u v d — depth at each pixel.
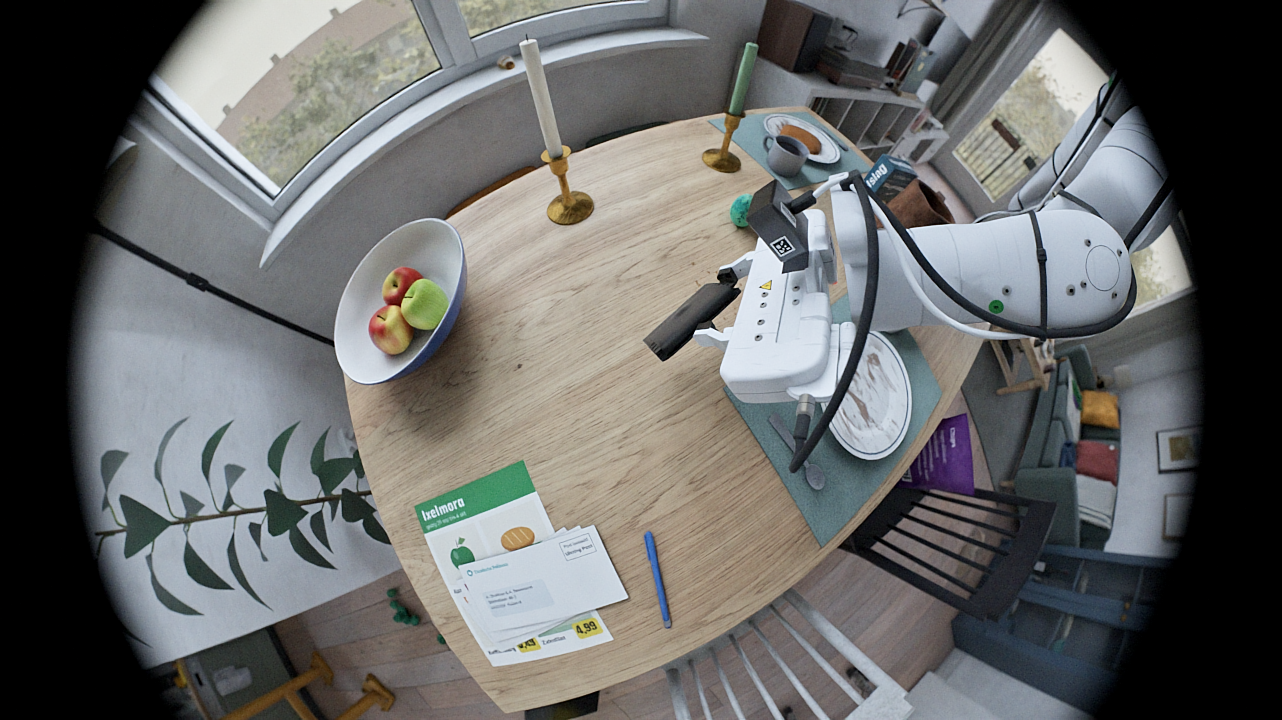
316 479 0.575
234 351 0.365
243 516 0.264
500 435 0.357
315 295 0.657
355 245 0.657
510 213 0.440
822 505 0.331
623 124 0.880
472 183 0.788
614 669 0.283
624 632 0.298
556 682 0.274
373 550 0.663
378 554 0.674
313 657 0.655
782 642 0.877
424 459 0.347
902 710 0.141
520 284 0.406
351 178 0.407
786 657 0.854
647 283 0.404
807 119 0.535
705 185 0.453
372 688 0.686
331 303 0.740
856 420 0.352
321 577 0.414
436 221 0.336
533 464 0.349
